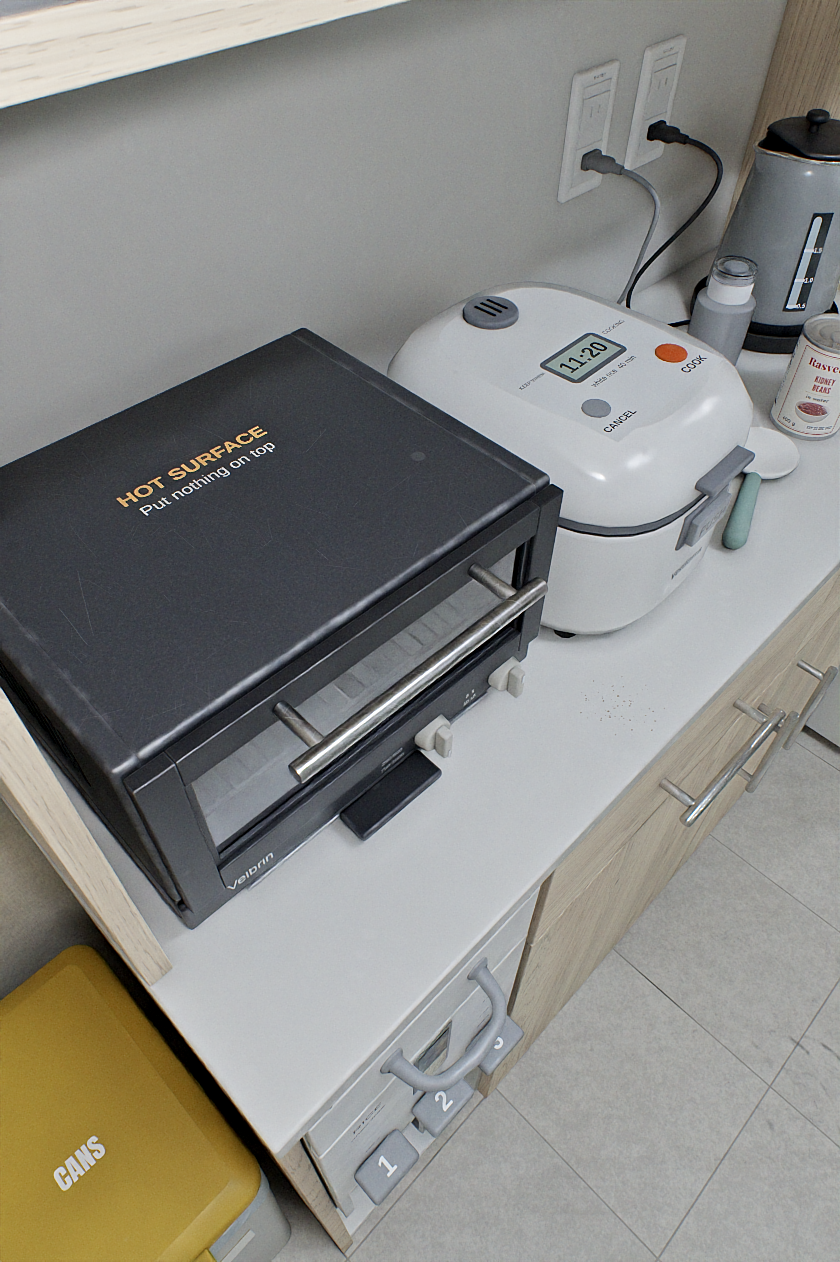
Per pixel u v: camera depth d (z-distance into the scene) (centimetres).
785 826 159.3
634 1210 119.9
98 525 51.8
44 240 54.4
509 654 63.9
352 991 54.6
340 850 61.0
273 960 55.9
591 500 61.0
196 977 55.1
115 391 64.3
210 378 62.2
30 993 91.0
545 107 81.2
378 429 58.3
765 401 97.9
